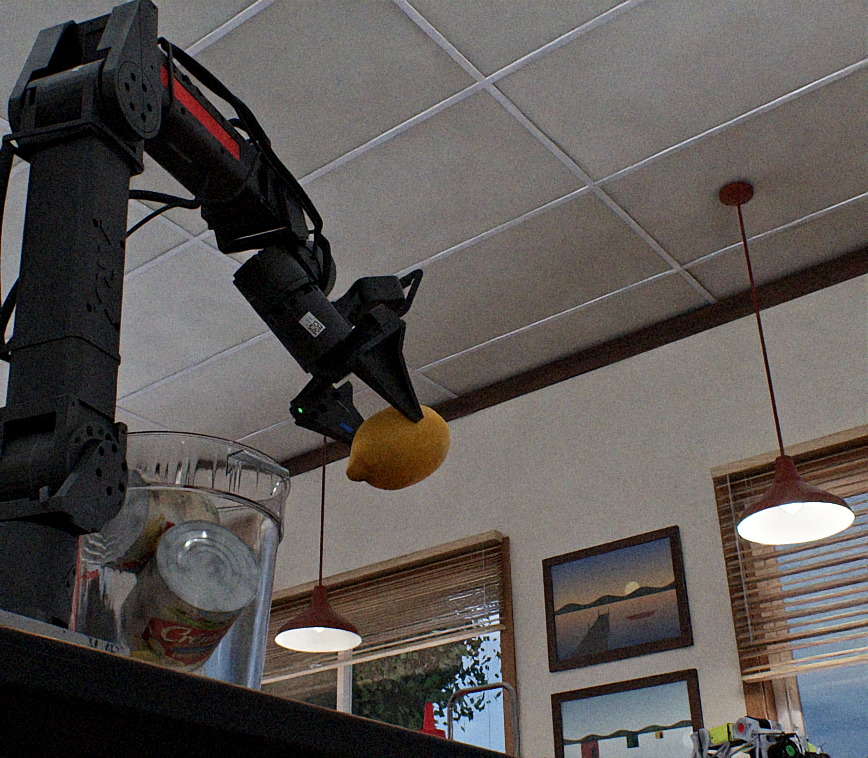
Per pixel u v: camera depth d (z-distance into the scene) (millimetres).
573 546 4349
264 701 663
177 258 4049
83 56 821
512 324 4467
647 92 3332
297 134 3478
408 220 3866
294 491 5454
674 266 4114
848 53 3203
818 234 3961
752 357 4167
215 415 5131
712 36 3141
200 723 621
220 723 632
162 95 842
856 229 3937
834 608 3594
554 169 3637
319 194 3737
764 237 3961
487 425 4845
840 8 3057
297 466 5476
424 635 4596
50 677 556
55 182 738
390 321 973
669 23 3098
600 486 4373
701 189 3734
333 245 3989
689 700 3809
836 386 3920
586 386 4593
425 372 4800
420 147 3537
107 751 663
